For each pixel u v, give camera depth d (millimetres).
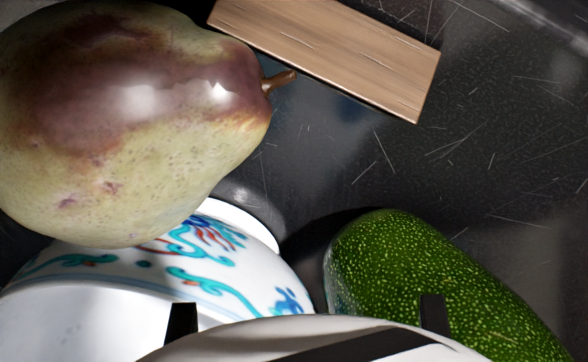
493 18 342
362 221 393
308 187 412
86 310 449
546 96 358
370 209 413
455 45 353
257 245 400
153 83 317
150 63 318
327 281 390
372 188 405
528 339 355
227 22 336
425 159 389
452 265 375
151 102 316
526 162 379
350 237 389
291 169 408
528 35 343
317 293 453
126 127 315
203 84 317
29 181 321
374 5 350
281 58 337
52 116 315
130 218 328
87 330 451
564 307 424
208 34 331
